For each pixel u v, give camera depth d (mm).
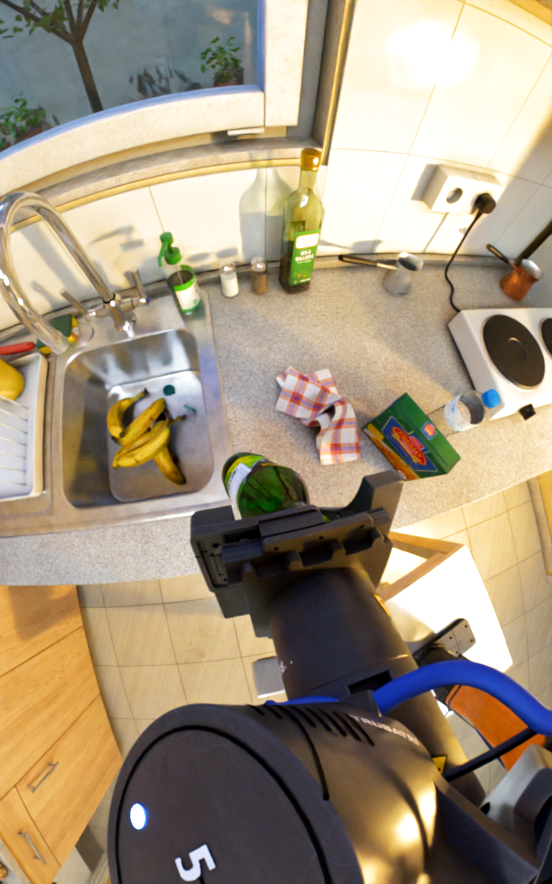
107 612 1158
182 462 649
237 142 357
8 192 308
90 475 563
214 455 481
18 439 487
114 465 623
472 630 400
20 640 693
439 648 383
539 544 1224
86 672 945
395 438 413
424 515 452
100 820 721
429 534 1271
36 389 490
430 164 371
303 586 111
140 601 1182
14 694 559
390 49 195
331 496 464
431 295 590
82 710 805
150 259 506
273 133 358
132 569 427
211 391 514
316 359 536
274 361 534
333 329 556
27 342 537
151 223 428
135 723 981
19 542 431
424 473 397
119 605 1172
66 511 449
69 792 494
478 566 1212
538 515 1246
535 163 331
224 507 128
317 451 486
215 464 477
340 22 173
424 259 601
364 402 511
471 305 587
